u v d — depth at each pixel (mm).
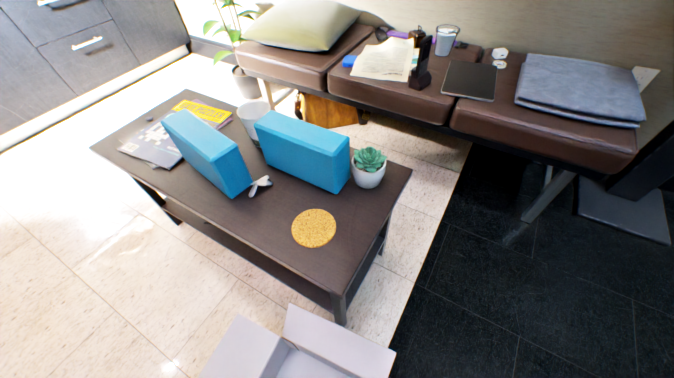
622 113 756
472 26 1149
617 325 866
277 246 590
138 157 778
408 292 958
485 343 850
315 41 1080
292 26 1103
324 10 1154
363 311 924
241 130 850
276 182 707
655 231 1041
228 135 837
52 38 1494
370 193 671
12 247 1141
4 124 1459
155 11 1863
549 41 1055
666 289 929
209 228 994
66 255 1107
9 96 1438
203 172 695
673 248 1019
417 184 1266
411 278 988
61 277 1047
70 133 1625
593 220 1095
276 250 584
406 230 1114
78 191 1326
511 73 996
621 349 825
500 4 1054
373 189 679
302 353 847
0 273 1068
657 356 810
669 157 966
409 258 1037
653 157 990
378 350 650
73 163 1455
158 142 815
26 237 1169
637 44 942
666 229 1045
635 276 960
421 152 1399
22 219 1232
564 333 858
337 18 1157
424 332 876
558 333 859
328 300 815
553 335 856
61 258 1099
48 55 1504
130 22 1766
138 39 1839
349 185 690
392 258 1040
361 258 564
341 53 1160
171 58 2142
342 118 1516
